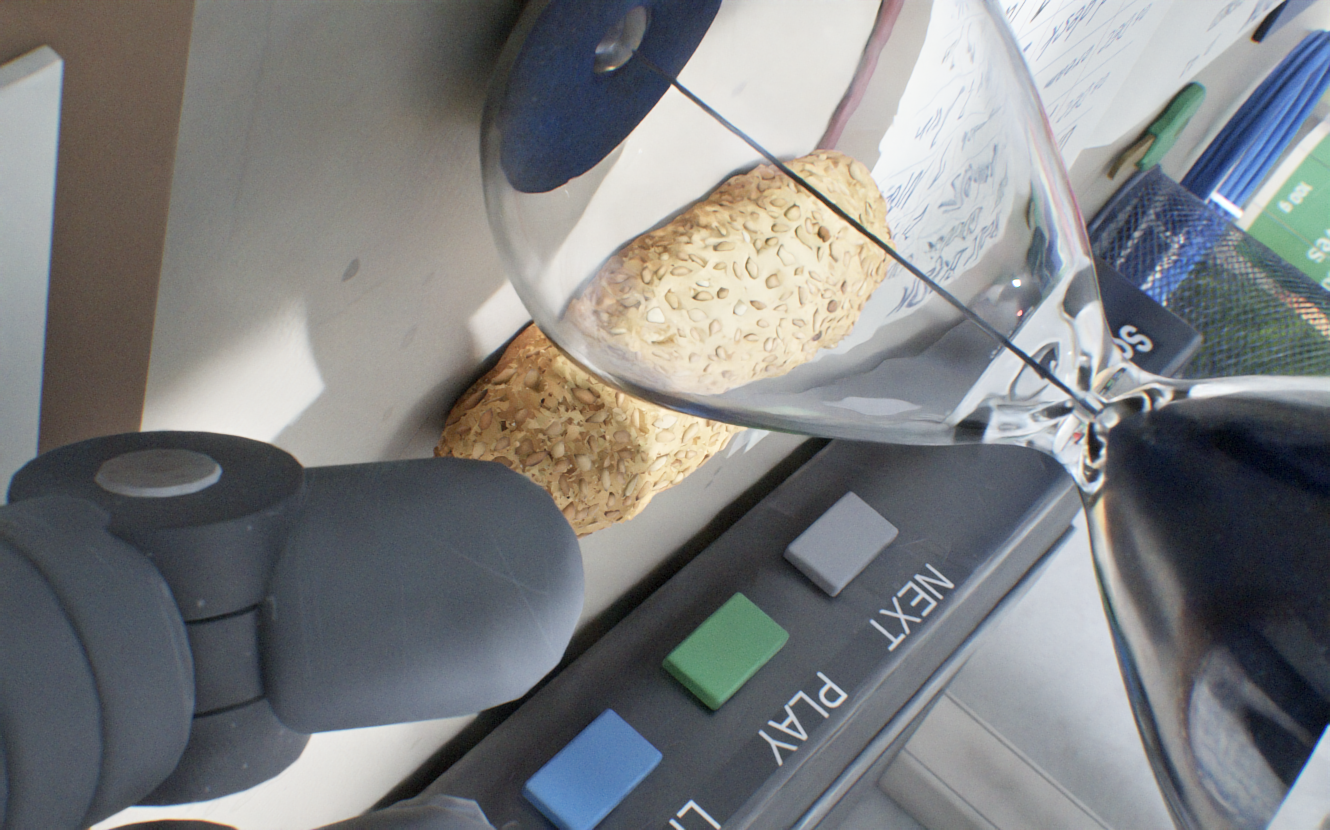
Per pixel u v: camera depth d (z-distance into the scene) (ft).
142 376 0.536
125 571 0.424
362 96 0.553
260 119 0.518
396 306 0.668
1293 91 2.024
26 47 0.404
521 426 0.740
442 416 0.774
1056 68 1.086
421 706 0.470
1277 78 2.045
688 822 1.133
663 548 1.256
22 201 0.429
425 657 0.460
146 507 0.441
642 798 1.135
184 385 0.582
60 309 0.480
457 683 0.467
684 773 1.156
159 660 0.423
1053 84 1.107
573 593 0.481
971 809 2.268
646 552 1.225
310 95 0.530
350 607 0.452
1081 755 2.472
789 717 1.208
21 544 0.418
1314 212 2.670
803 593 1.280
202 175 0.513
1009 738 2.451
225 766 0.453
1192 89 1.705
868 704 1.294
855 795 1.818
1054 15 1.000
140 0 0.425
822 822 1.673
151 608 0.425
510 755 1.125
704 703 1.195
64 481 0.454
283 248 0.575
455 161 0.630
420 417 0.756
